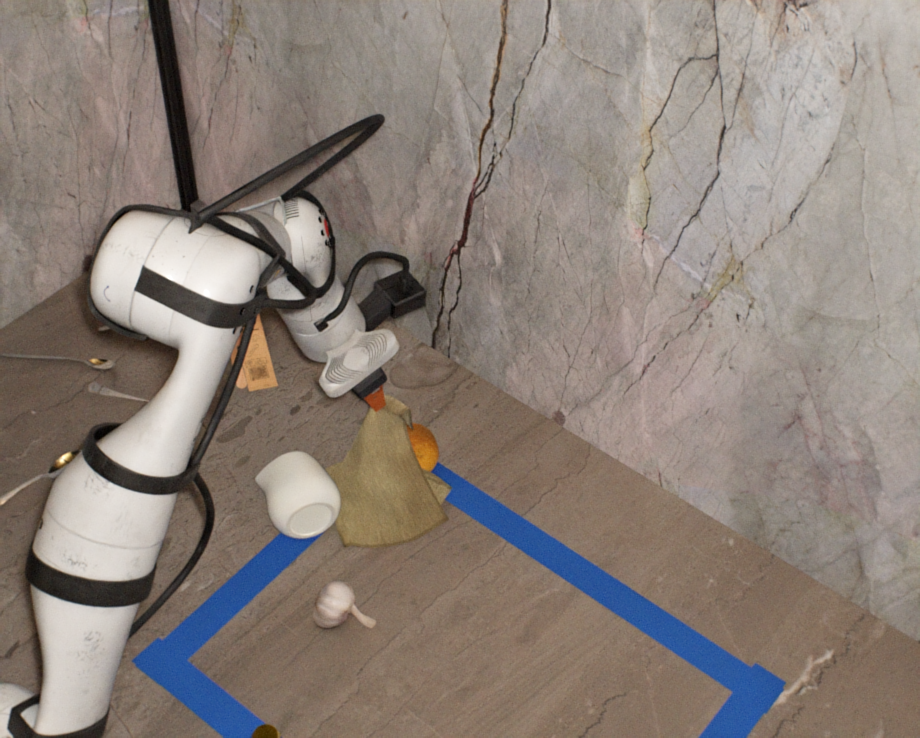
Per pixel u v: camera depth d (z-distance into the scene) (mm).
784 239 1365
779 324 1435
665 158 1405
